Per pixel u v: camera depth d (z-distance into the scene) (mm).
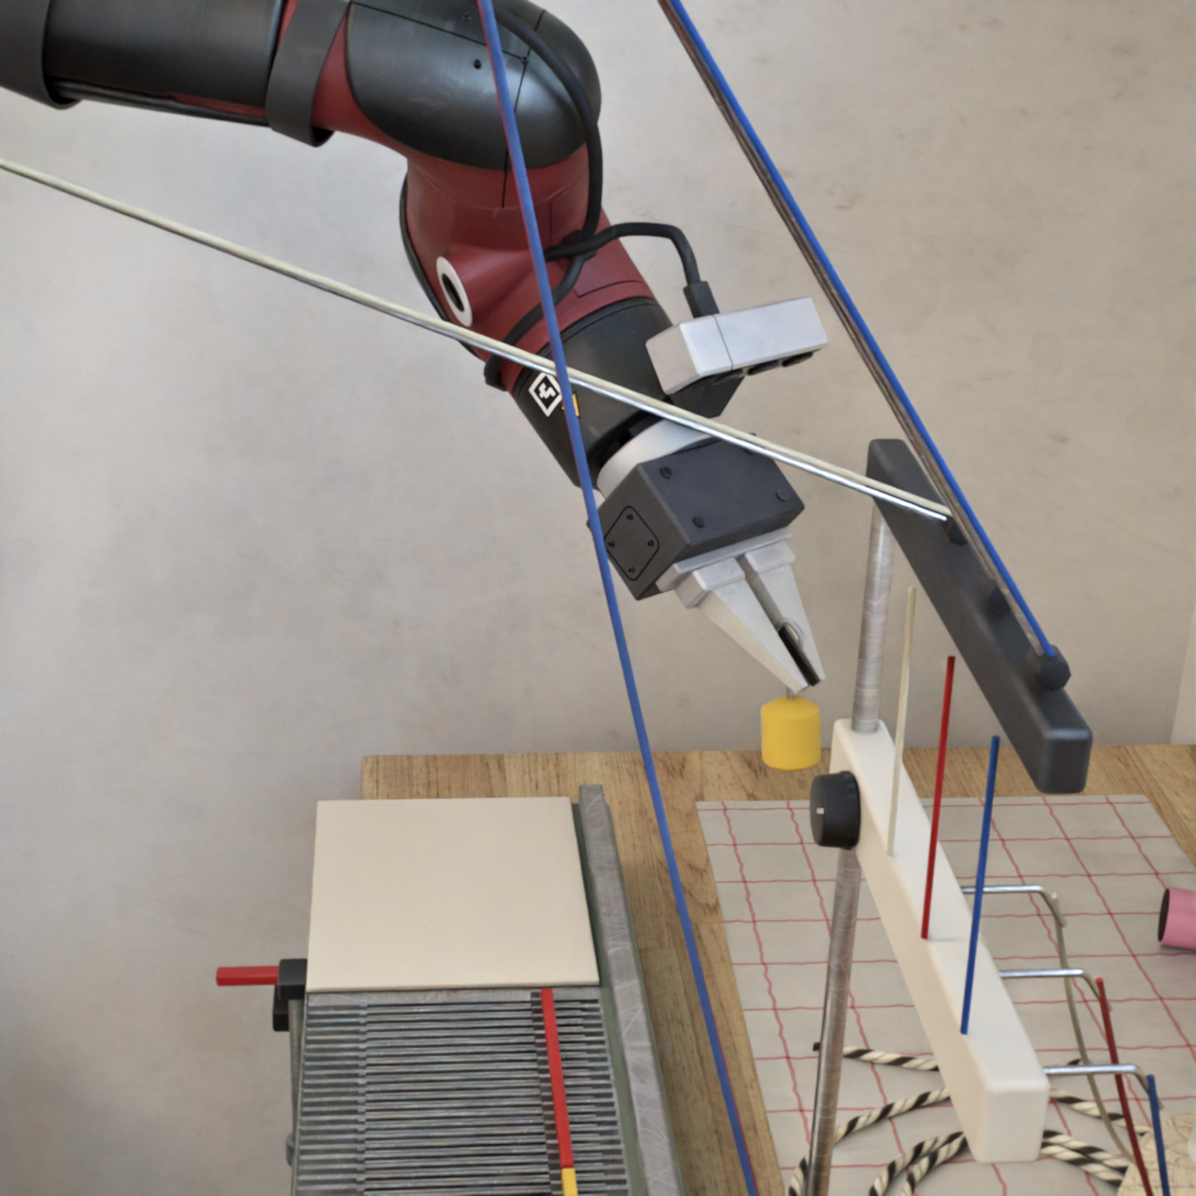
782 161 1339
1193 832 1377
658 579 931
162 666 1445
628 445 943
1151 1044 1162
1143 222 1379
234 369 1361
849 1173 1054
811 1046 1148
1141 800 1412
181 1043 1577
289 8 844
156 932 1535
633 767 1428
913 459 733
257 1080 1598
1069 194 1366
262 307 1346
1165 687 1530
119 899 1520
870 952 1234
